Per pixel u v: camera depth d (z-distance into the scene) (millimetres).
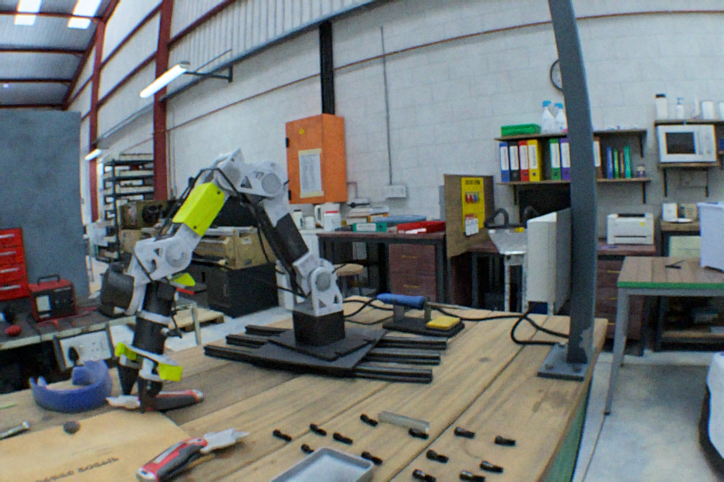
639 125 2811
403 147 4182
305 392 639
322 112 4708
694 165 2281
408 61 4041
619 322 1728
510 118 3494
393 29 4100
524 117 3416
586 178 601
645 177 2691
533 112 3361
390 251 3224
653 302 2851
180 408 561
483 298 3723
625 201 2959
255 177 665
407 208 4223
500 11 3397
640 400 1814
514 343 790
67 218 2001
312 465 428
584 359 620
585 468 1384
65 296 1566
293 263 735
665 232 2300
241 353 766
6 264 1503
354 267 3182
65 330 1375
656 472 1194
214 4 6111
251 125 5581
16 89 10882
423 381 653
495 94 3549
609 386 1759
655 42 2598
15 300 1548
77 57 11264
